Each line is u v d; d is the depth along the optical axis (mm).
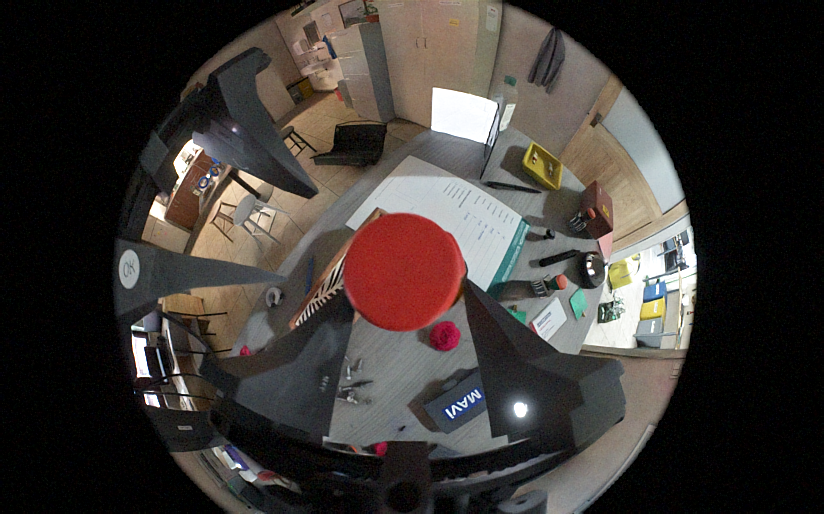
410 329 55
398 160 338
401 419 248
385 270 56
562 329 249
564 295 260
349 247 59
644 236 461
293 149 1685
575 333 243
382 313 56
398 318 55
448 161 329
